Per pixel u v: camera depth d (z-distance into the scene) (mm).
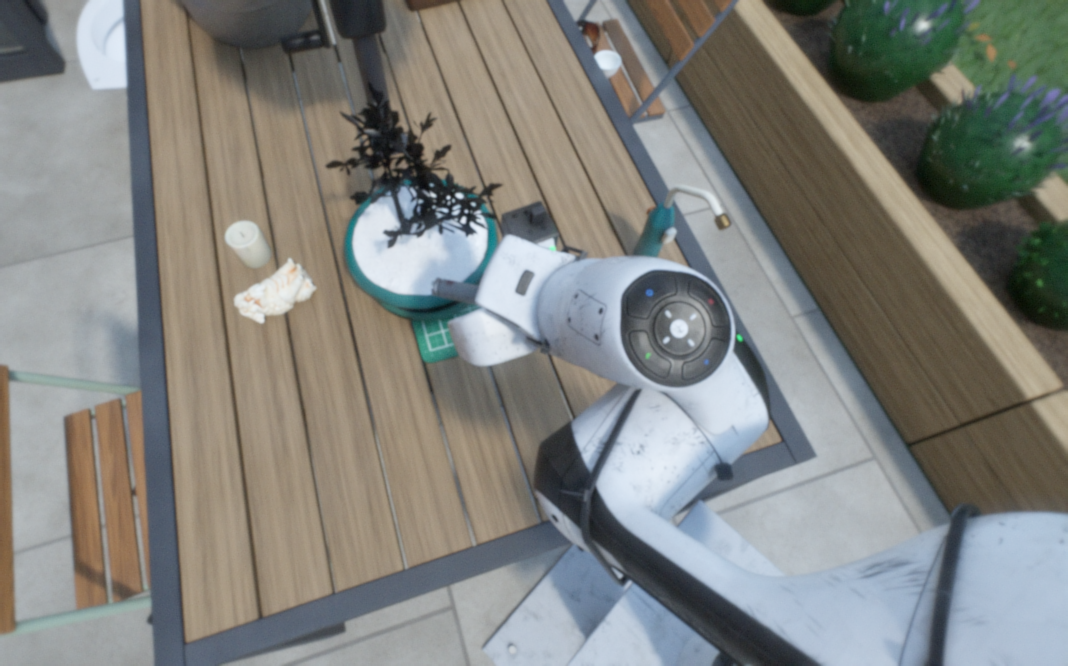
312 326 867
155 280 897
